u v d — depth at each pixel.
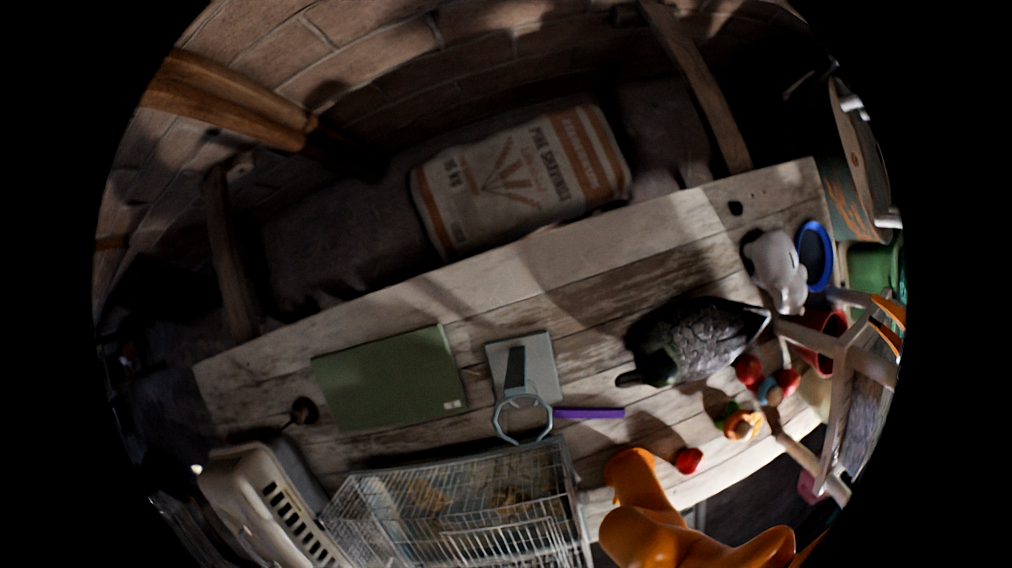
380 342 0.761
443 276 0.761
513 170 1.258
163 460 1.856
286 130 0.792
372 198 1.546
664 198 0.715
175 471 1.945
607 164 1.234
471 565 0.721
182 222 1.014
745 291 0.722
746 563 0.236
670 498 0.785
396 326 0.778
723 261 0.719
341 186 1.549
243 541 0.531
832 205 0.693
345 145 1.118
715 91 0.710
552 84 1.286
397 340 0.758
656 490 0.609
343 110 0.957
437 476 0.809
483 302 0.761
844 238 0.773
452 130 1.492
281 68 0.598
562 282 0.747
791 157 0.808
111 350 1.674
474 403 0.786
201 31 0.271
